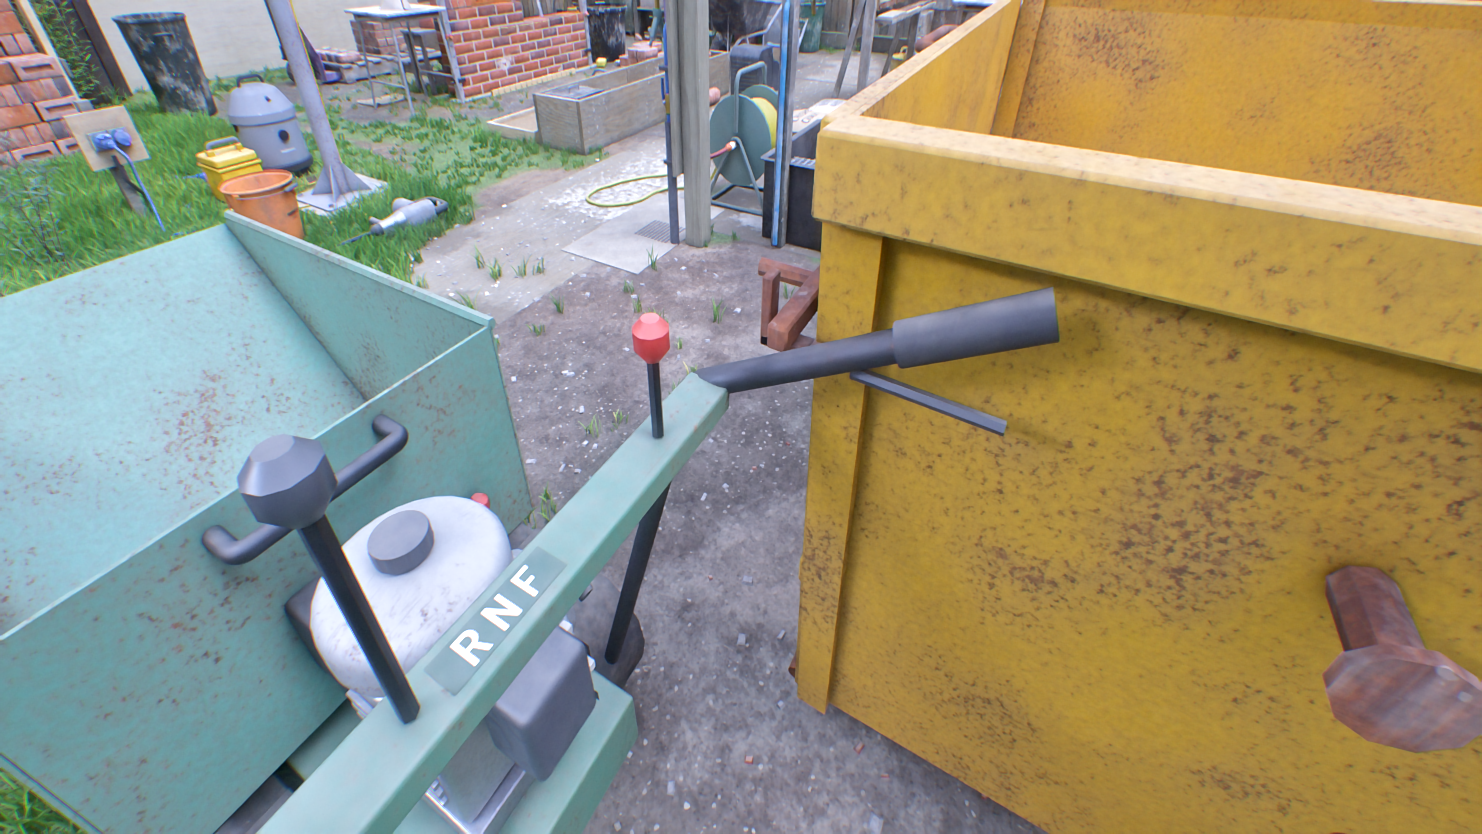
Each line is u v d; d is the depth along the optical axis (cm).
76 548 92.0
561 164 384.9
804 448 176.8
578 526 43.6
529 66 580.8
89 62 481.6
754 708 118.0
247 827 78.3
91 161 282.4
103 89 492.8
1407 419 40.2
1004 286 49.8
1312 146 147.7
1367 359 39.6
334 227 293.1
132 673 58.3
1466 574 43.5
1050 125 173.8
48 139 380.0
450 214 311.1
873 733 114.4
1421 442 40.5
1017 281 49.0
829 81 593.6
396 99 520.9
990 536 66.2
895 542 75.3
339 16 676.0
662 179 362.9
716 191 347.2
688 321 233.2
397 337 105.1
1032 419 55.3
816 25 710.0
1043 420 54.8
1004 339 42.9
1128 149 166.5
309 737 83.0
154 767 62.1
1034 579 66.3
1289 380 42.6
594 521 44.0
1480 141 133.7
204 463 105.4
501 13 538.4
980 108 141.6
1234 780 67.0
